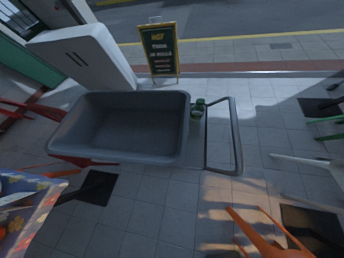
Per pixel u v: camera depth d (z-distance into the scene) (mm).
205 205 905
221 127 1231
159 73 1546
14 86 1651
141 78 1854
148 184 1036
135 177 1082
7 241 360
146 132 467
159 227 873
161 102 458
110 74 1294
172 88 1640
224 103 1388
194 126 457
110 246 853
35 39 975
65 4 936
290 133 1105
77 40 910
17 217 392
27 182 452
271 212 835
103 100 493
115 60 1156
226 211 870
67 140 391
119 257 817
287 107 1251
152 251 811
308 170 935
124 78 1361
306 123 1131
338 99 1036
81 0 1021
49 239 923
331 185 869
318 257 698
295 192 875
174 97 415
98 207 994
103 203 998
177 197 957
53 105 1791
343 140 1015
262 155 1037
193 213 889
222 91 1490
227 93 1462
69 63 1140
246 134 1156
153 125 481
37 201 410
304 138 1066
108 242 866
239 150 284
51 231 949
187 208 910
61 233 933
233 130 317
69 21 1113
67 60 1104
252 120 1226
